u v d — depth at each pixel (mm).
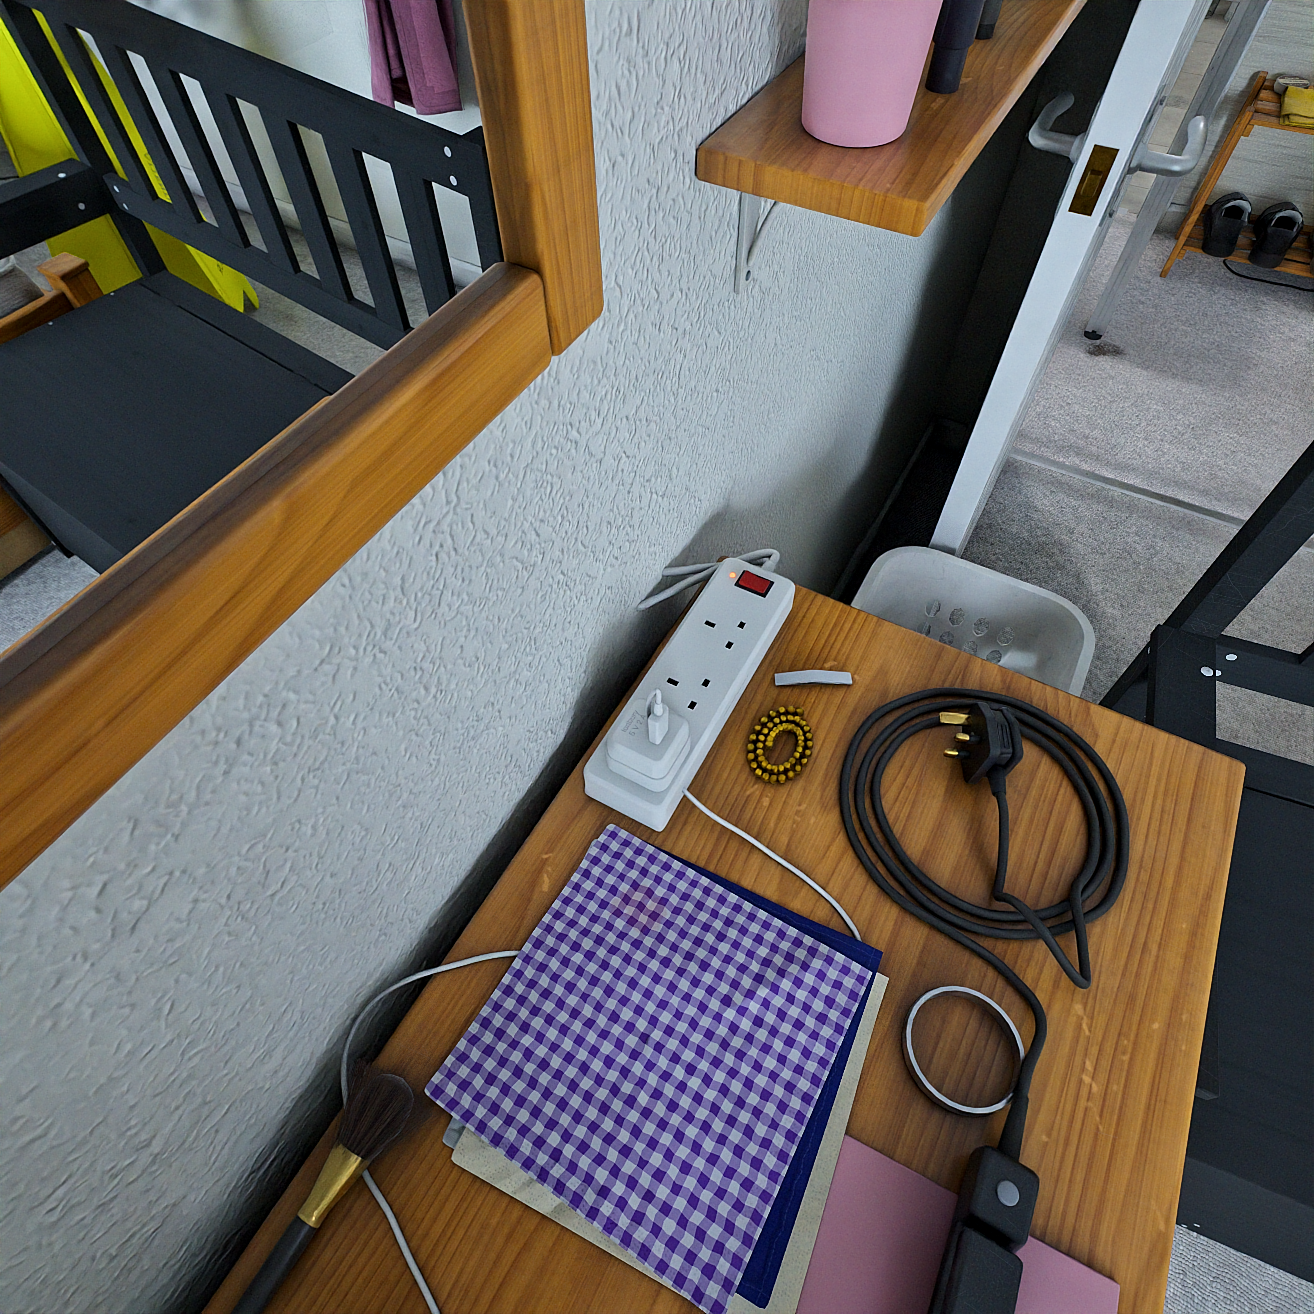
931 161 448
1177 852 579
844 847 581
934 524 1920
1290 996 899
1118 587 1809
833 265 788
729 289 587
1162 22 701
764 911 552
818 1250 447
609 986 521
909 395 1562
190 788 316
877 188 431
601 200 402
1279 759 1063
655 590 704
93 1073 333
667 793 567
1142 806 599
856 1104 489
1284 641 1724
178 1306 470
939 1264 444
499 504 429
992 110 482
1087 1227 457
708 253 532
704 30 425
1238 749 1071
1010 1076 498
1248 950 926
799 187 446
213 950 368
